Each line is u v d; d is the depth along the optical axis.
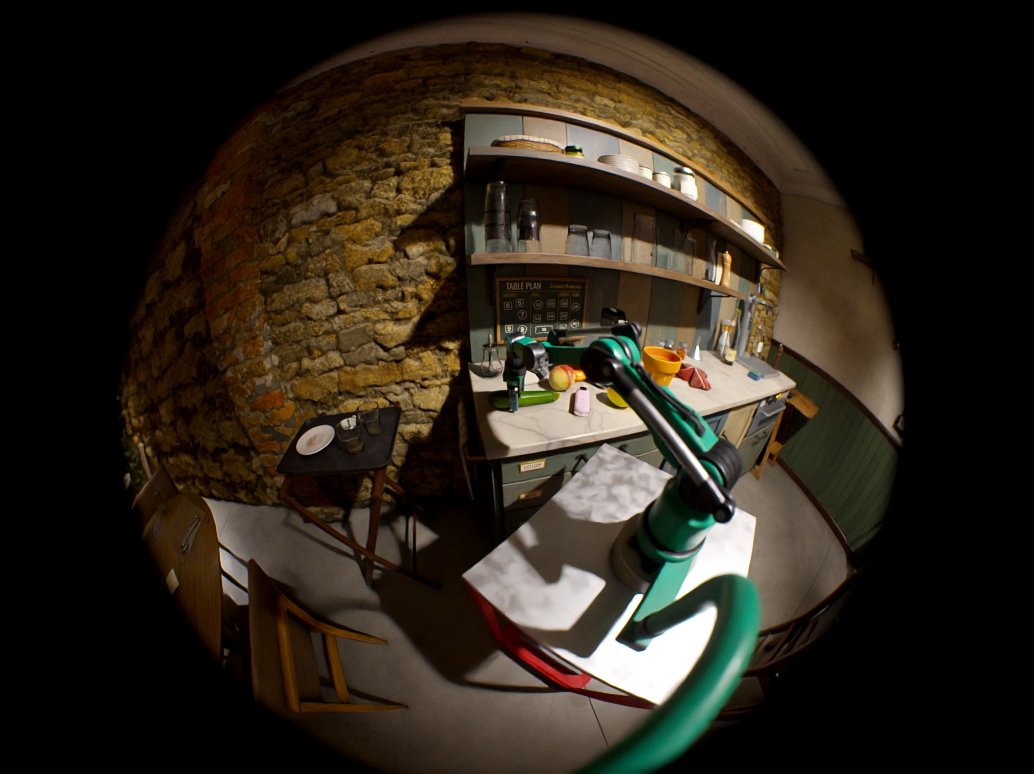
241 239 0.429
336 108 0.301
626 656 0.202
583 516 0.427
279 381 0.855
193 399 0.678
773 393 0.851
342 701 0.245
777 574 0.688
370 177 0.593
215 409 0.824
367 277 0.787
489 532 1.329
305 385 0.933
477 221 0.734
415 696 0.501
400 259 0.799
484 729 0.387
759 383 0.898
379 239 0.741
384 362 0.985
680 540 0.238
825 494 0.826
